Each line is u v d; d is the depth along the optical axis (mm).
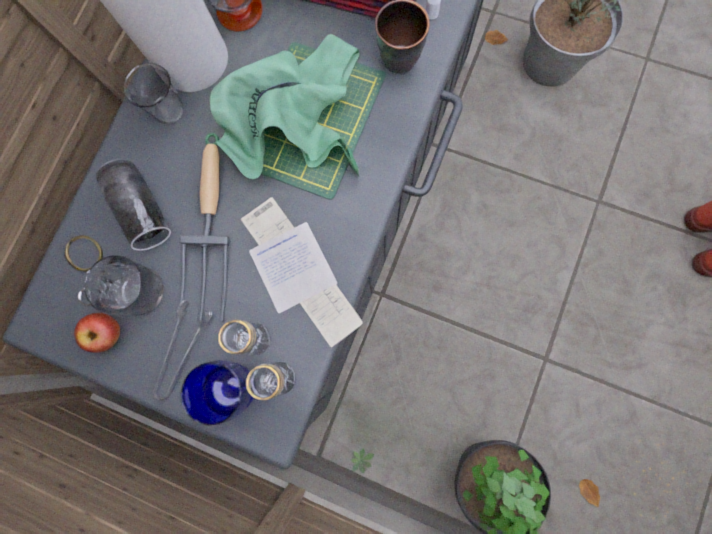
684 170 1318
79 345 708
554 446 1213
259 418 725
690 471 1183
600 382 1235
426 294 1303
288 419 722
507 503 914
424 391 1257
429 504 1207
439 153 800
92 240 787
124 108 834
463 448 1226
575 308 1270
